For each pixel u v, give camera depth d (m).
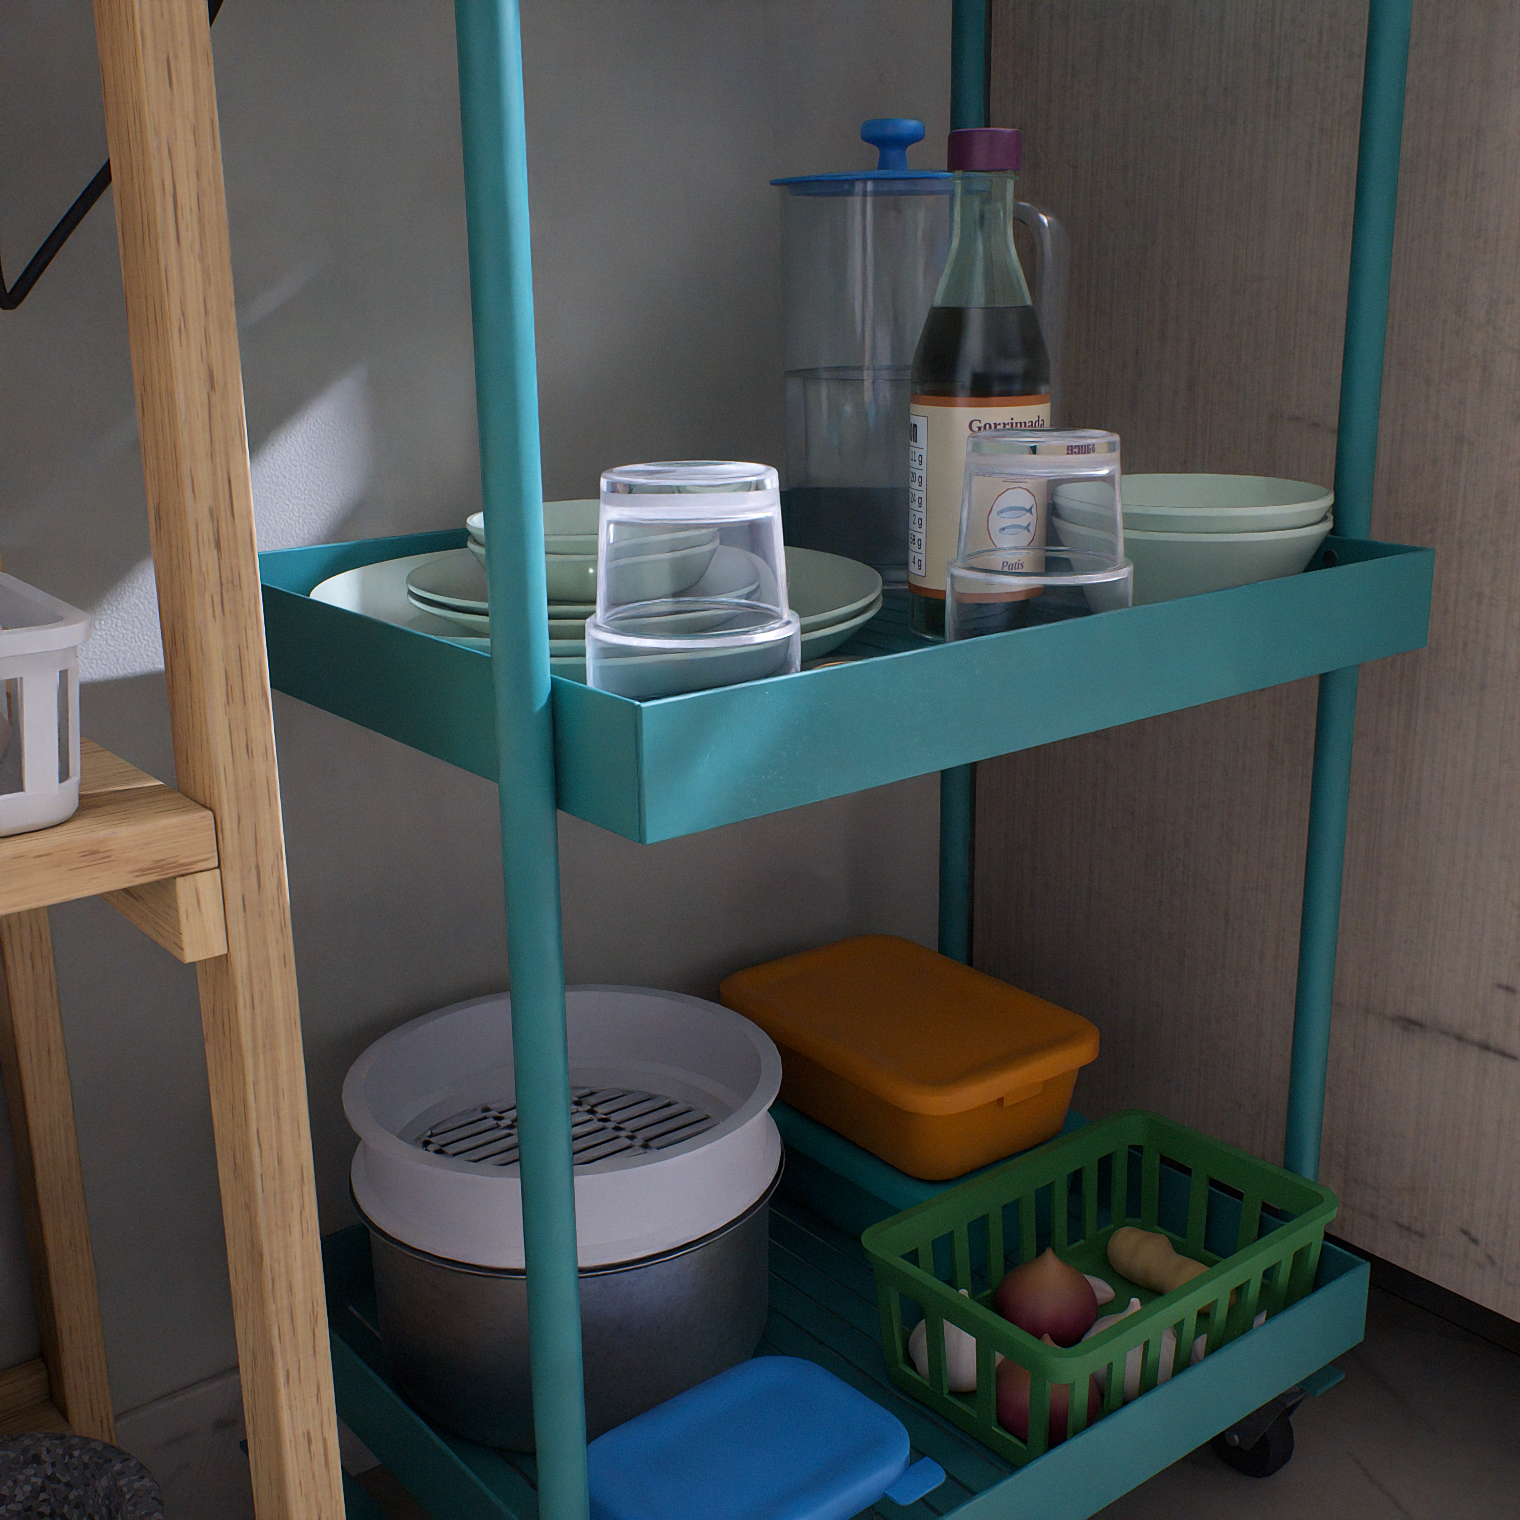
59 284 0.753
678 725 0.532
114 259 0.765
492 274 0.512
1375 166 0.764
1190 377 0.966
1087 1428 0.748
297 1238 0.574
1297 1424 0.999
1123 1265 0.912
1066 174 1.008
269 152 0.797
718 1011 0.896
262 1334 0.582
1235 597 0.689
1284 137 0.895
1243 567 0.732
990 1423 0.787
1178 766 1.021
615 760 0.537
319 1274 0.582
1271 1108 1.013
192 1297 0.892
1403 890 0.919
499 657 0.544
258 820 0.536
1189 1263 0.893
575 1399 0.617
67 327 0.759
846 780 0.580
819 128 0.985
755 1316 0.832
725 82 0.940
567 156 0.891
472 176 0.506
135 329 0.509
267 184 0.800
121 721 0.809
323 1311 0.586
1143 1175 0.947
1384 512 0.889
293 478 0.836
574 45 0.881
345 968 0.907
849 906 1.124
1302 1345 0.842
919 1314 0.899
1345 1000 0.960
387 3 0.817
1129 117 0.967
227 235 0.494
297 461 0.835
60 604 0.525
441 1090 0.899
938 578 0.769
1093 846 1.085
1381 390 0.878
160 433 0.508
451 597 0.710
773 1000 0.991
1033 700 0.629
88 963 0.822
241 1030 0.547
